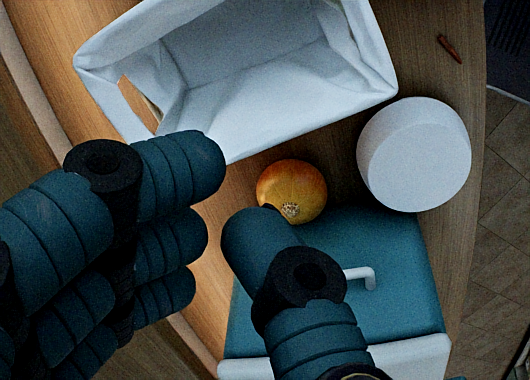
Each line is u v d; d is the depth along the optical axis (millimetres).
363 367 124
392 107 447
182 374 641
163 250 153
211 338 837
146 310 172
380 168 459
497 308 2264
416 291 429
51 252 94
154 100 376
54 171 112
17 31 425
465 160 443
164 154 131
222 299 738
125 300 151
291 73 367
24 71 446
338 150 520
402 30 412
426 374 397
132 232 130
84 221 104
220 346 858
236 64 435
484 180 1636
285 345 135
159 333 557
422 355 372
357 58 313
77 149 119
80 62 304
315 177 494
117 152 123
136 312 168
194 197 139
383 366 382
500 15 924
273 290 146
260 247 161
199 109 425
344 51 319
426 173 458
